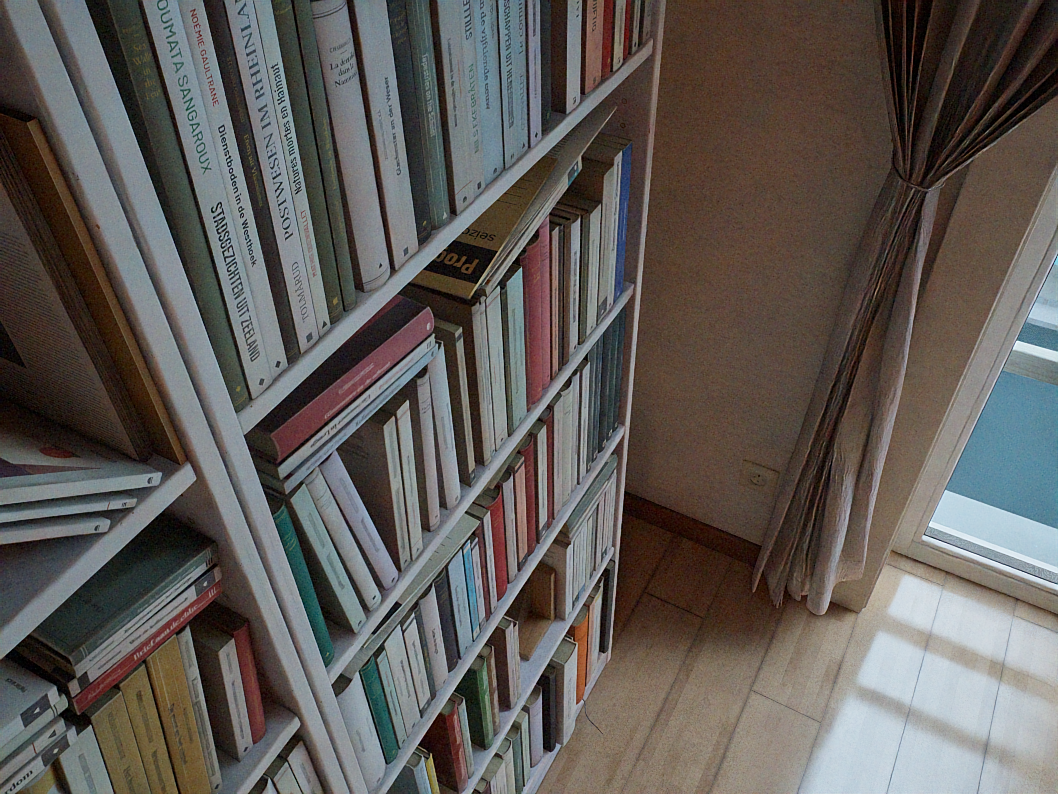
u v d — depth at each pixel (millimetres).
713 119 1527
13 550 536
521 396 1061
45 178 438
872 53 1338
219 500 616
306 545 765
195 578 651
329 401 711
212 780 765
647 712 1943
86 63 425
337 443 737
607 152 1078
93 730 612
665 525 2271
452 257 886
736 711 1943
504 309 937
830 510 1773
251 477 639
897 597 2139
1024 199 1343
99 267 475
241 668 746
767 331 1750
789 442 1905
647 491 2245
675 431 2057
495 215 917
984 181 1354
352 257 688
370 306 706
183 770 719
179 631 664
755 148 1522
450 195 772
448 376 906
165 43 466
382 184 671
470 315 883
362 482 873
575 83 901
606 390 1353
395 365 783
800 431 1775
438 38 676
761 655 2036
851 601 2095
